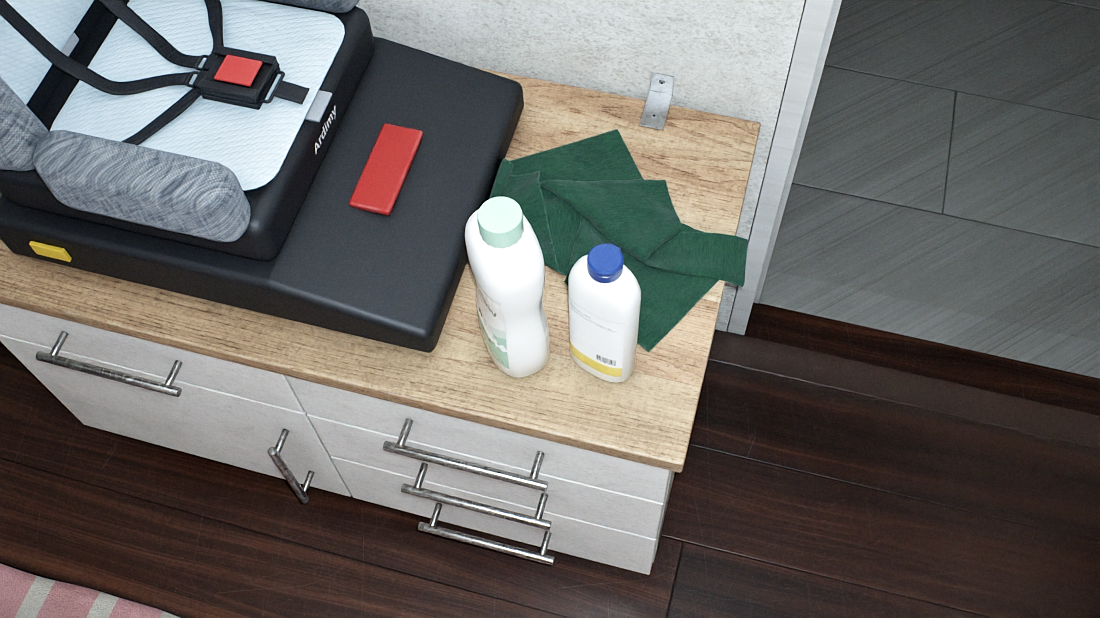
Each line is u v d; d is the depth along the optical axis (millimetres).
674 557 1674
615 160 1329
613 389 1180
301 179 1174
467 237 1036
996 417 1773
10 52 1115
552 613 1637
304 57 1190
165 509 1733
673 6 1248
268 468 1617
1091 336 1841
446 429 1267
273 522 1718
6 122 1025
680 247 1262
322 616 1643
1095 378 1802
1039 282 1896
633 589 1651
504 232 985
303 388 1279
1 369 1865
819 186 2008
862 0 2236
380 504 1619
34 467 1774
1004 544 1668
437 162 1259
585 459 1229
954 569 1651
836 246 1943
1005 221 1960
